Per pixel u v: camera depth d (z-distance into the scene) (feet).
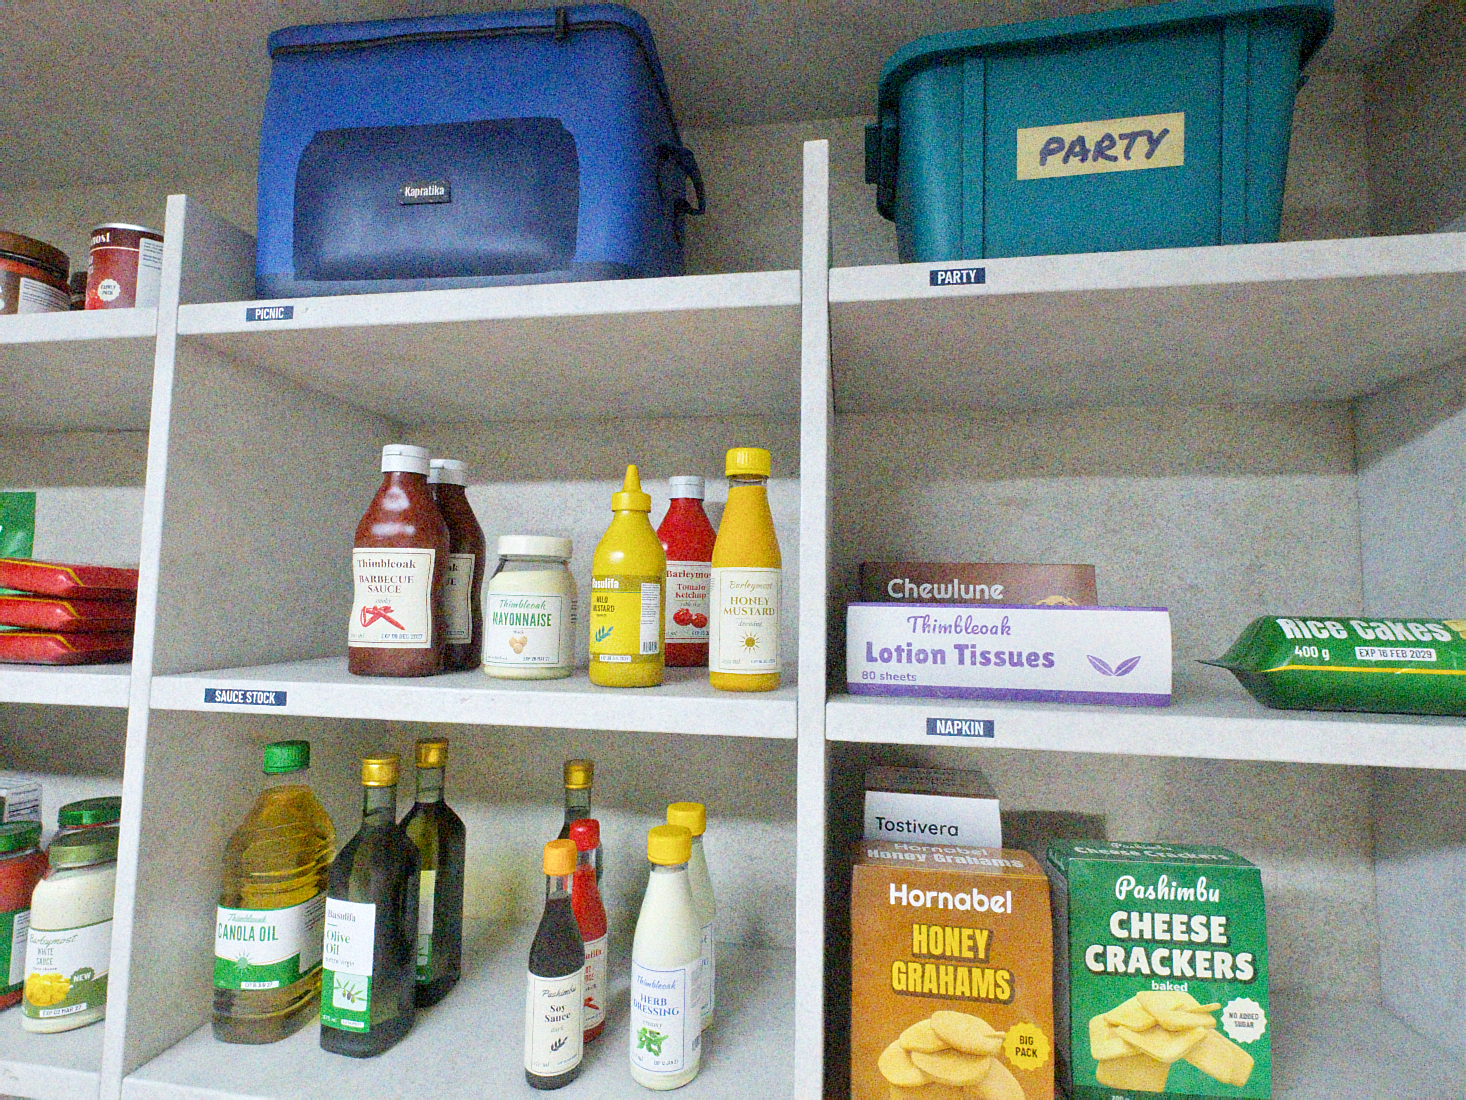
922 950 1.679
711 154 2.873
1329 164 2.507
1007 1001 1.647
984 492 2.611
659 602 1.882
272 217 2.053
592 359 2.139
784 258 2.794
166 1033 1.972
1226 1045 1.762
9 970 2.134
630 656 1.823
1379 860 2.307
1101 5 2.255
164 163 3.169
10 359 2.227
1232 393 2.374
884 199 2.401
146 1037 1.915
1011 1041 1.640
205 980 2.092
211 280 2.099
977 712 1.580
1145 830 2.446
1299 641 1.583
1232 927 1.781
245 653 2.225
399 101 2.041
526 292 1.825
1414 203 2.280
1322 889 2.351
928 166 1.877
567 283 1.811
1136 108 1.768
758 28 2.368
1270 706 1.656
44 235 3.370
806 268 1.714
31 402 2.738
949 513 2.625
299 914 2.043
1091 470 2.558
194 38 2.450
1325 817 2.364
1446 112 2.160
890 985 1.684
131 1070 1.875
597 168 1.955
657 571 1.880
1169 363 2.092
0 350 2.144
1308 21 1.724
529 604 1.962
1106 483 2.547
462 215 1.954
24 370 2.337
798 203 2.801
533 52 2.018
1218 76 1.732
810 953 1.599
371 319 1.890
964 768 2.553
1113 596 2.516
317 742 2.531
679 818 2.123
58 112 2.842
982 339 1.926
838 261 2.759
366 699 1.814
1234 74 1.714
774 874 2.630
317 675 2.005
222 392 2.138
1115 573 2.521
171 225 2.013
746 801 2.666
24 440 3.303
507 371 2.266
